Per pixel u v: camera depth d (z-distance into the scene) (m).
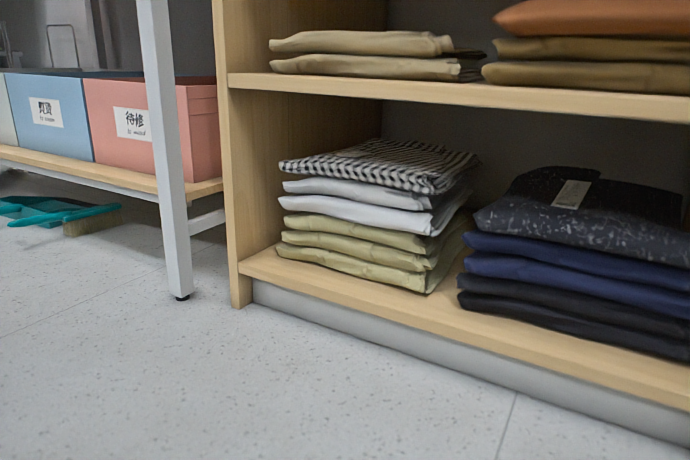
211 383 0.699
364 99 1.184
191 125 0.904
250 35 0.781
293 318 0.881
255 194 0.876
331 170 0.783
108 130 1.023
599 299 0.635
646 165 1.021
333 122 1.073
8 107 1.200
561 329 0.667
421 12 1.161
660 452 0.599
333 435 0.610
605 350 0.636
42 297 0.924
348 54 0.721
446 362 0.752
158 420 0.625
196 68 1.586
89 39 1.812
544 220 0.632
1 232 1.242
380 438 0.608
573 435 0.623
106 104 1.001
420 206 0.731
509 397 0.691
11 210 1.281
